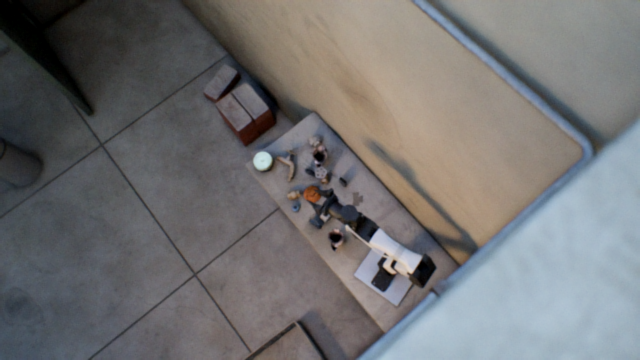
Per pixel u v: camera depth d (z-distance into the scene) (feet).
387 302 6.782
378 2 3.930
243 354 8.608
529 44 2.822
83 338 8.890
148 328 8.872
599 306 1.286
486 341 1.275
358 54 4.948
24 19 10.456
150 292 9.091
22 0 10.540
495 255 1.352
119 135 10.259
